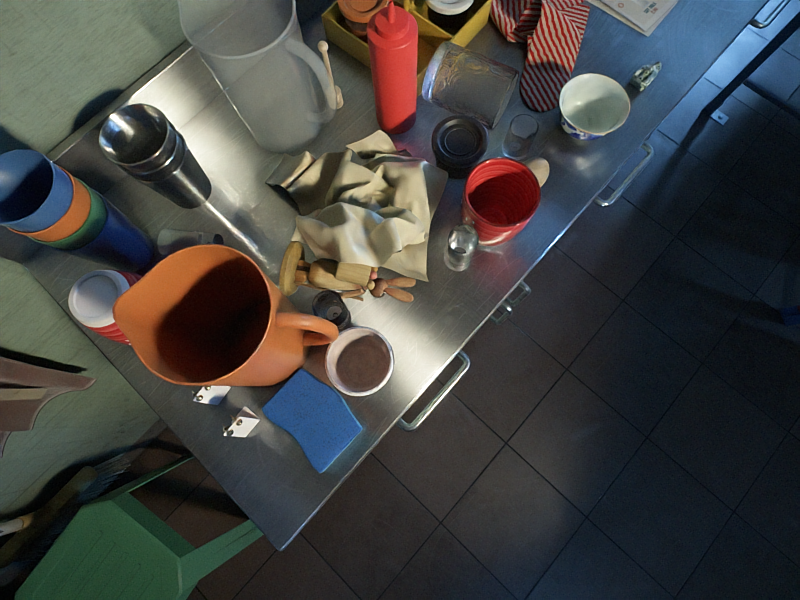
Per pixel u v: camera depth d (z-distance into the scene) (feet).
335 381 1.610
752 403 4.543
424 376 1.790
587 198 1.971
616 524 4.289
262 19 2.043
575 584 4.169
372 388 1.621
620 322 4.785
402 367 1.802
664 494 4.347
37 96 1.604
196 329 1.619
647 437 4.483
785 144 5.278
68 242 1.518
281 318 1.270
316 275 1.714
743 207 5.088
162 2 1.715
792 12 5.756
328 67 1.891
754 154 5.254
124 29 1.676
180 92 1.973
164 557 2.974
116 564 2.970
